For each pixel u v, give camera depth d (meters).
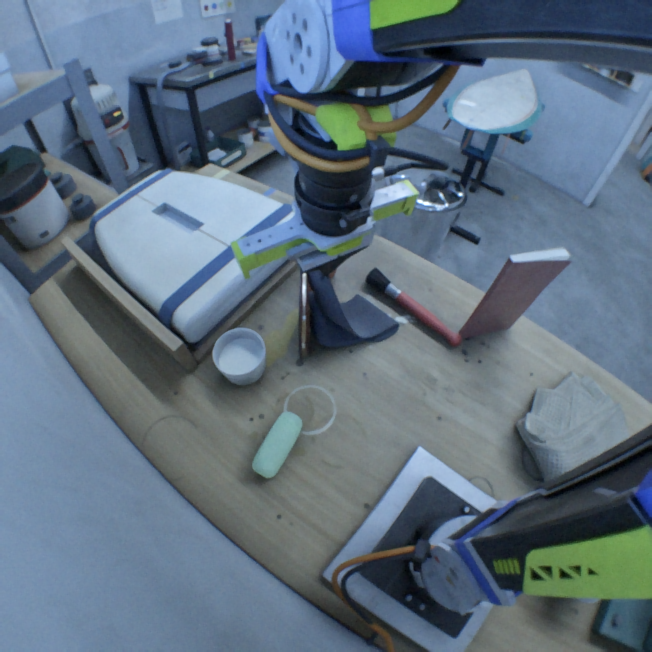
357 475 0.378
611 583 0.067
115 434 0.353
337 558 0.314
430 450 0.393
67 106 1.252
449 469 0.367
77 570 0.095
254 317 0.501
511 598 0.142
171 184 0.567
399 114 2.907
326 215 0.235
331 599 0.299
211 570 0.209
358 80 0.141
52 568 0.084
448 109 1.163
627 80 1.401
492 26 0.052
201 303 0.411
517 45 0.087
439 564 0.223
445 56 0.120
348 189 0.215
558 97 1.865
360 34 0.091
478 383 0.444
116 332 0.484
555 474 0.330
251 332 0.435
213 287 0.425
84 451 0.220
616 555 0.065
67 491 0.145
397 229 1.556
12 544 0.076
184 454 0.387
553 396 0.405
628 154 3.369
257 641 0.145
